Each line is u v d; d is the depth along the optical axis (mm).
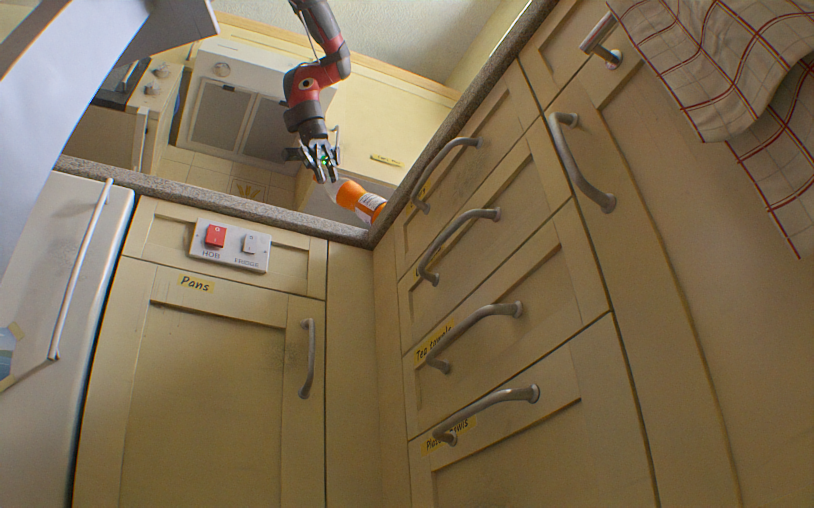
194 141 1658
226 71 1443
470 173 750
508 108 687
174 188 869
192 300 788
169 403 684
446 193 808
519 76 661
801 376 257
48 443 522
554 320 504
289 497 687
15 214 300
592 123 506
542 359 507
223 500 644
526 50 656
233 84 1492
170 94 1306
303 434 756
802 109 250
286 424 752
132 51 574
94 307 665
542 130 589
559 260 529
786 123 271
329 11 1182
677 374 352
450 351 692
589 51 469
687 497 308
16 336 568
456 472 608
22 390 537
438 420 663
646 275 405
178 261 813
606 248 457
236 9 1975
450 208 768
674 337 363
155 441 642
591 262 472
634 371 393
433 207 841
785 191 265
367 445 796
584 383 444
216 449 683
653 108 436
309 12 1159
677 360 355
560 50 595
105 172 809
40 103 327
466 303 668
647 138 439
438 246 684
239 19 1731
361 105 1796
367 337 916
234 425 718
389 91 1939
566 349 478
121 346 683
